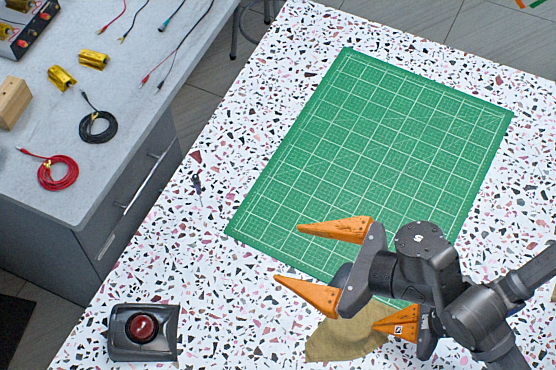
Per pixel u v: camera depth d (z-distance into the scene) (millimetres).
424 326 1311
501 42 2872
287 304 1463
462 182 1604
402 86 1747
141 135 1693
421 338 1303
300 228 1002
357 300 895
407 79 1758
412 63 1788
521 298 1200
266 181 1613
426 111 1707
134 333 1384
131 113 1723
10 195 1610
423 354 1291
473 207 1574
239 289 1482
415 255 820
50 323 2289
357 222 966
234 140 1676
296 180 1613
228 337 1429
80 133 1686
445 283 827
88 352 1418
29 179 1631
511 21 2929
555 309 1449
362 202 1581
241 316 1452
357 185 1604
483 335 807
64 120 1716
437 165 1628
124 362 1406
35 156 1653
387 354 1406
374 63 1786
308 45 1824
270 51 1816
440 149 1650
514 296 1202
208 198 1596
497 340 817
